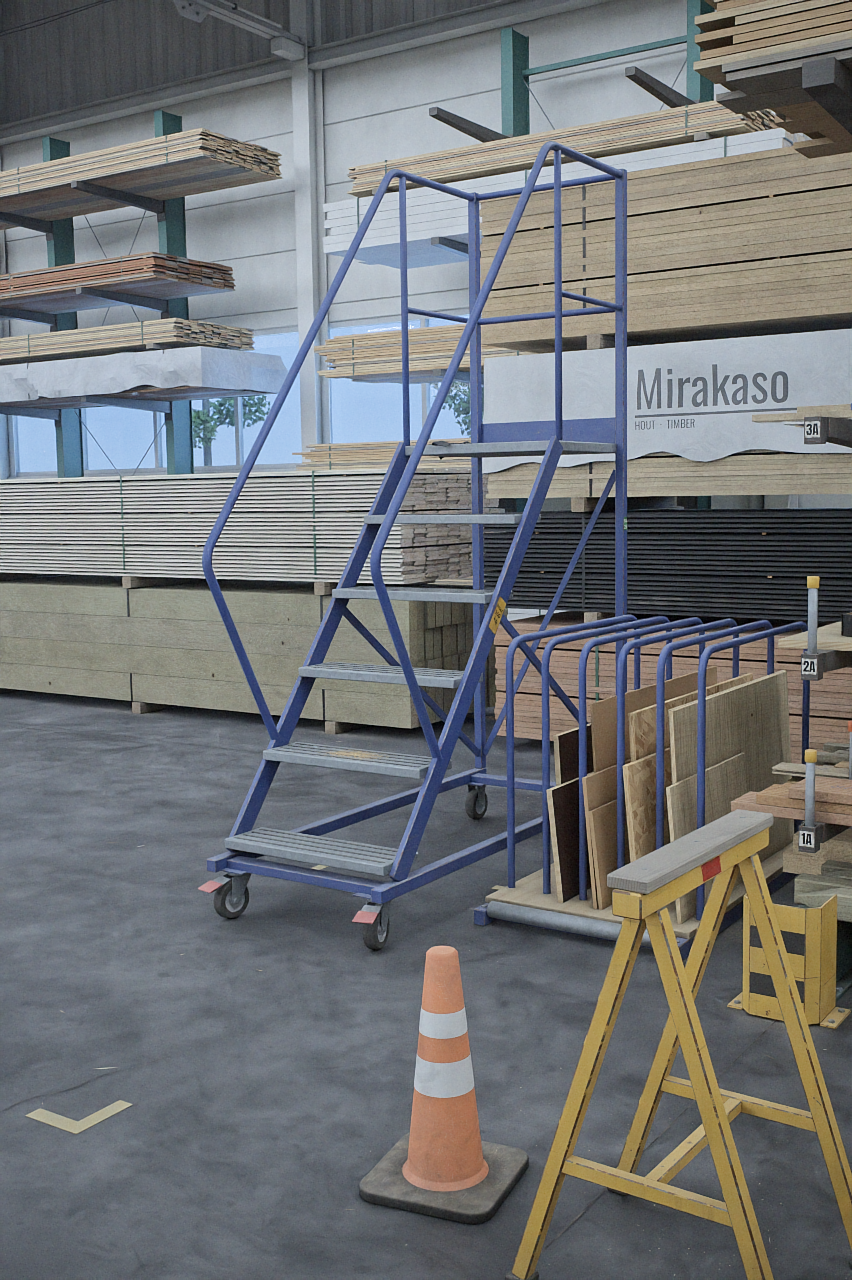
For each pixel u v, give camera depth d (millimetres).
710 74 3512
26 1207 2513
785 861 3931
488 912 4100
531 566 6783
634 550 6456
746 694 4408
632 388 6294
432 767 4044
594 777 4053
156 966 3797
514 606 6840
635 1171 2536
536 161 4407
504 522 4439
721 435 6074
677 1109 2870
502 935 4018
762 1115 2351
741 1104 2373
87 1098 2966
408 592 4445
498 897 4163
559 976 3670
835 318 5957
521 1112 2867
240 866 4188
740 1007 3416
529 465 6664
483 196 5239
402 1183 2536
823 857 3867
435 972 2515
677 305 6182
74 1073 3097
